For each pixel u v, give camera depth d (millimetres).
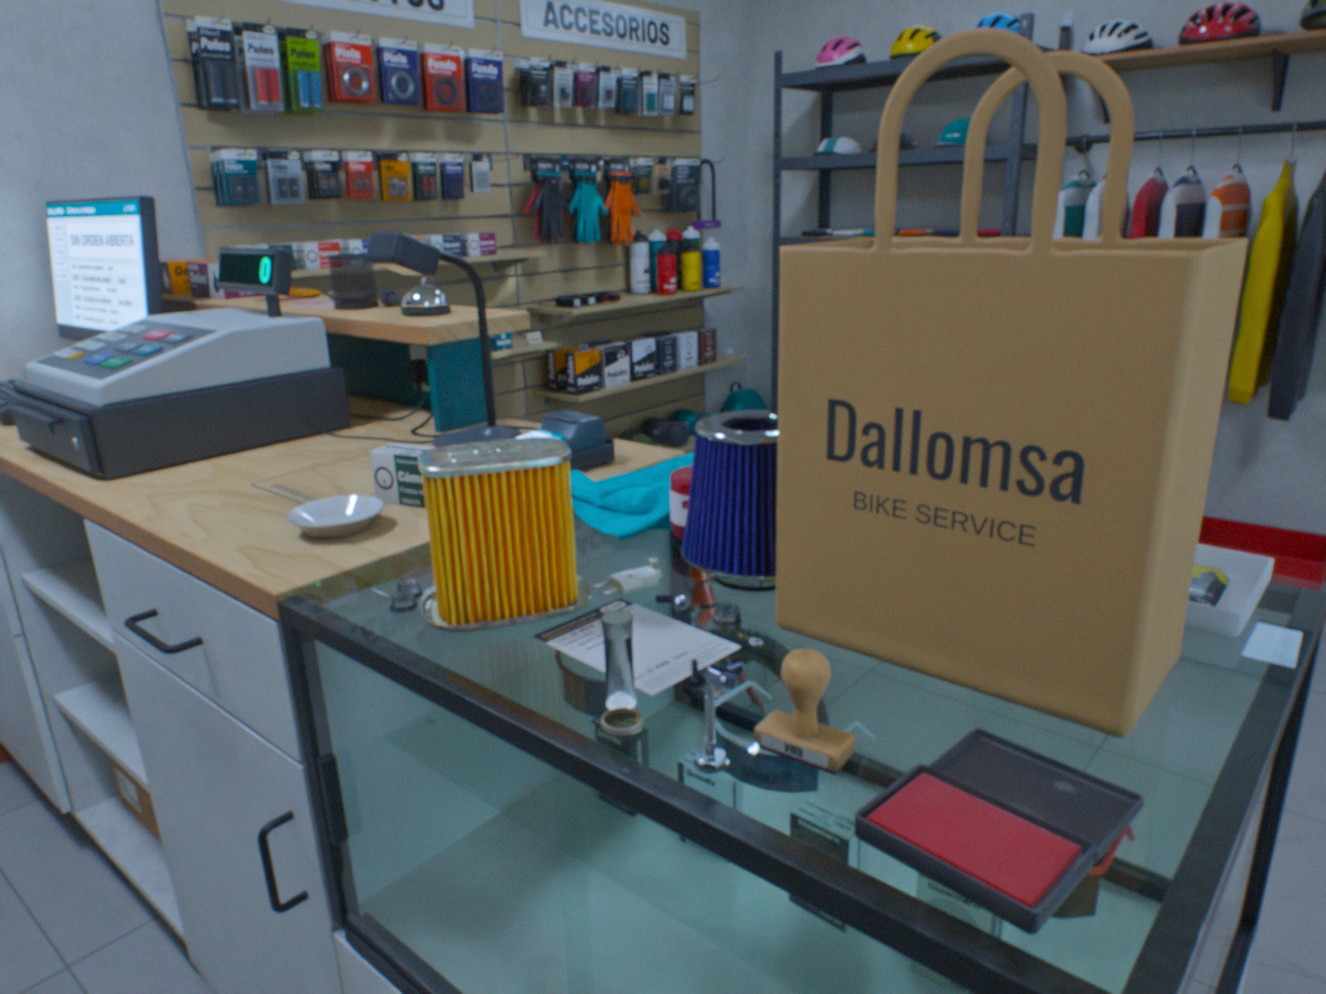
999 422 618
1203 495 668
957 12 3352
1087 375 573
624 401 3728
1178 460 580
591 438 1275
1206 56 2751
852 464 702
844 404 693
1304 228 2423
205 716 1126
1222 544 3169
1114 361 561
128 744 1629
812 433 719
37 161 2089
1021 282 585
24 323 2127
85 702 1775
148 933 1703
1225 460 3156
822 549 741
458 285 3007
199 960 1448
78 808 1878
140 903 1778
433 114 2821
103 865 1885
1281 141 2831
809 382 709
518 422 1568
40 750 1848
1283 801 898
